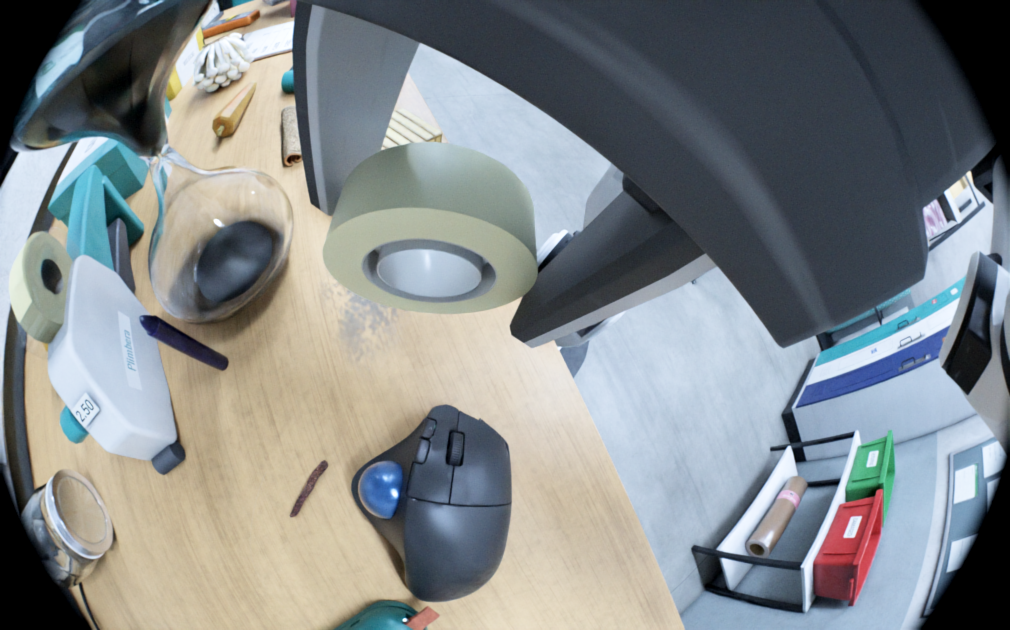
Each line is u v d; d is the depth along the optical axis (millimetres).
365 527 151
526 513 179
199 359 131
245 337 173
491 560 136
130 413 83
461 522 132
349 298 205
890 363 790
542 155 1701
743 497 1176
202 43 253
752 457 1285
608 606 158
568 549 174
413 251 92
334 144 54
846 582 293
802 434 1312
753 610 603
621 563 175
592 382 1220
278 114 257
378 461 160
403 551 124
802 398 1372
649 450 1163
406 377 196
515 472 189
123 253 125
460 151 60
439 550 122
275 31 337
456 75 1900
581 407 218
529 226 69
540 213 1501
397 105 299
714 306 1611
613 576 170
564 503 187
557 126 1888
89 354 62
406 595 138
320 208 72
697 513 1092
